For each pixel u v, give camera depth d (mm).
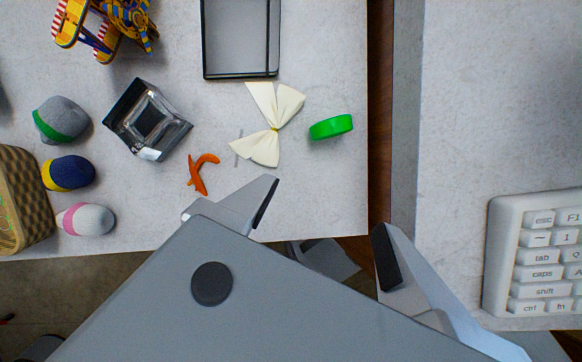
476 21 158
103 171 287
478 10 157
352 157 252
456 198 185
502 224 173
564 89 162
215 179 274
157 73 254
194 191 280
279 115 238
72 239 314
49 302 1427
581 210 155
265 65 227
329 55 233
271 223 279
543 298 180
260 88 245
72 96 270
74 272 1356
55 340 1439
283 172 264
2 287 1440
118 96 264
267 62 226
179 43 245
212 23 224
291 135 254
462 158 178
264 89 244
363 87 236
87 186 294
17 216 257
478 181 181
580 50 156
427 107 173
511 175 177
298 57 236
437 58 165
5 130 289
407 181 198
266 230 281
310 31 230
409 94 184
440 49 164
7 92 277
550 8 153
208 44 229
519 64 161
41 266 1372
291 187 267
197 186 265
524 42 158
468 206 185
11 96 278
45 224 293
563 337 640
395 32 194
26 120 283
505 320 203
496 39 159
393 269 66
